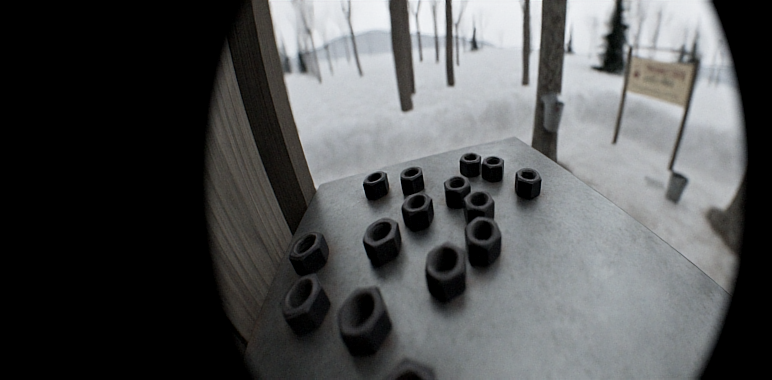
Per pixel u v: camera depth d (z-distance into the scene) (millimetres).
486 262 243
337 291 216
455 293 212
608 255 245
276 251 249
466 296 216
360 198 381
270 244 238
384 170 478
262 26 246
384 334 174
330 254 263
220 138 163
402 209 300
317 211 348
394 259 259
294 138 348
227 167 172
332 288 219
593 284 214
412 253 268
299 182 349
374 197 371
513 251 265
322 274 234
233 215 174
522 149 547
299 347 158
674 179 2222
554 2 2107
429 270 208
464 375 154
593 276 223
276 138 301
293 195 347
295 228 368
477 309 203
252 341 150
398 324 190
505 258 257
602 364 148
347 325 157
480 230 275
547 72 2443
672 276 202
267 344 152
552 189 382
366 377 148
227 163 172
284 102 318
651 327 163
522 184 355
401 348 171
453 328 188
